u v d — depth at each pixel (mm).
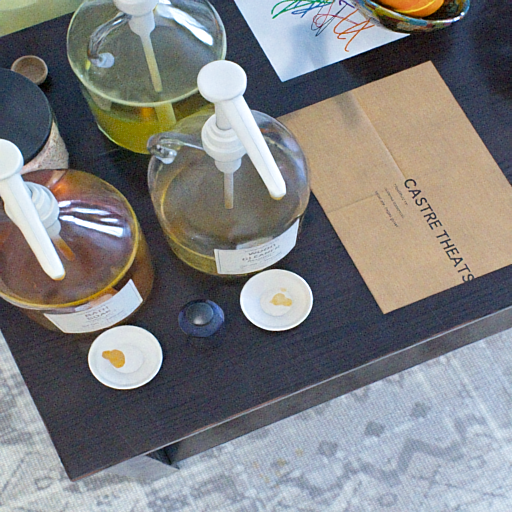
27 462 1984
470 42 1269
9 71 1096
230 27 1276
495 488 1967
